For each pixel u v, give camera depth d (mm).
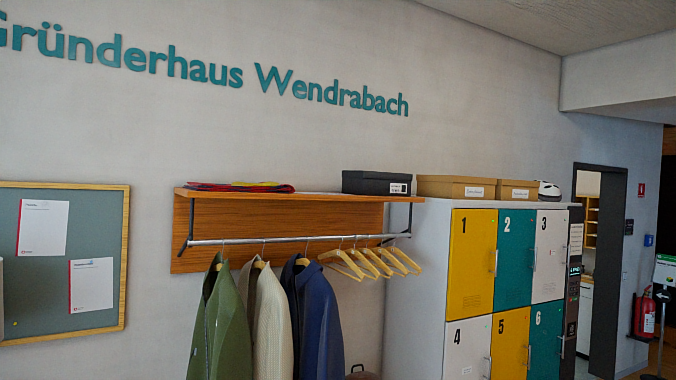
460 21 2525
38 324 1442
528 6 2318
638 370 4093
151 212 1636
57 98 1455
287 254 1941
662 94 2549
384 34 2217
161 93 1636
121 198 1563
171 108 1658
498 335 2073
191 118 1701
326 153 2056
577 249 2442
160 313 1671
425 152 2417
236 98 1799
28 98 1411
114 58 1538
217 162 1767
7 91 1380
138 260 1618
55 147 1458
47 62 1435
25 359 1439
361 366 2027
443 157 2499
